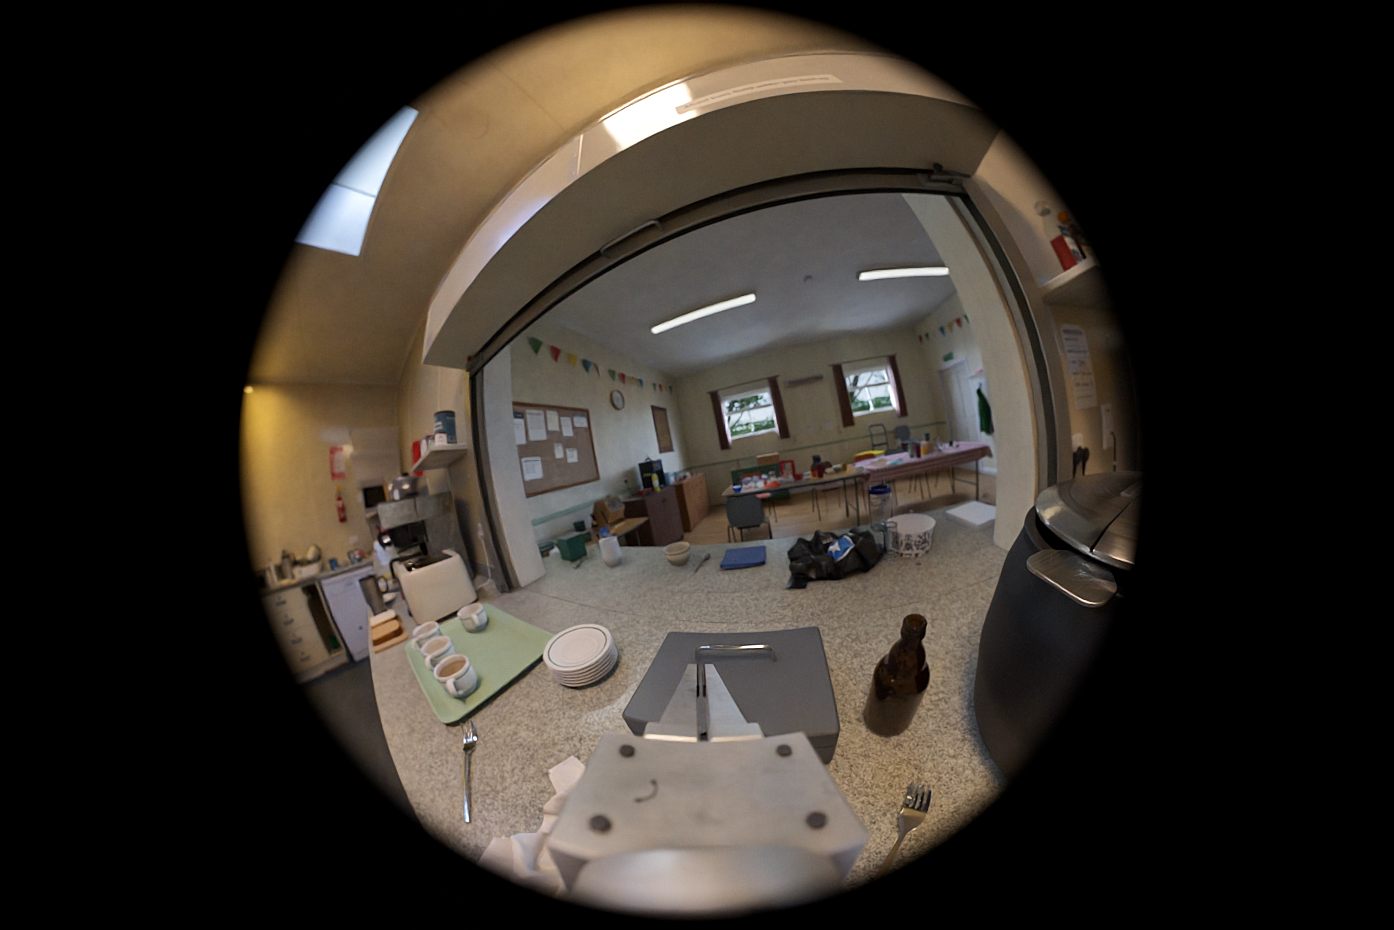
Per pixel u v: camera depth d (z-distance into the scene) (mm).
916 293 2510
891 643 275
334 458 995
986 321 272
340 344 736
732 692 221
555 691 303
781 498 4917
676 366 5114
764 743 58
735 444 5541
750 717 180
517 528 811
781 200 313
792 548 734
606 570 882
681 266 2090
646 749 56
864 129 137
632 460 3643
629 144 203
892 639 282
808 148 210
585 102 357
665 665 285
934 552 451
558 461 2314
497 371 799
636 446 3811
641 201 331
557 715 249
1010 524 286
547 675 342
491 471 749
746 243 1834
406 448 1505
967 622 219
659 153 228
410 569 460
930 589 344
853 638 325
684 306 2878
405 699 159
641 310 2776
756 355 5161
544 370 2261
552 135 477
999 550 309
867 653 280
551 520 2115
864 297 2832
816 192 284
